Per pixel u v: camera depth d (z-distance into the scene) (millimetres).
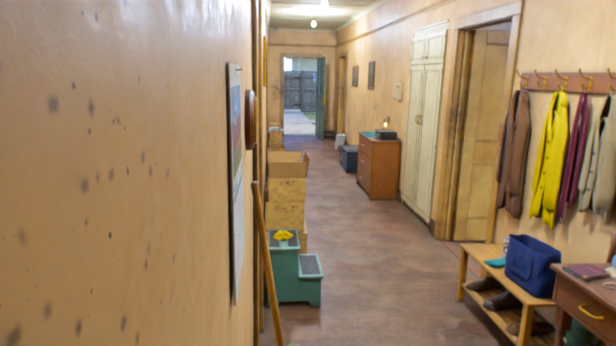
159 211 221
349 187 6228
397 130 5692
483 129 4035
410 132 5115
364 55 7681
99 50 143
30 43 102
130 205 175
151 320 208
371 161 5497
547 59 2639
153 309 211
